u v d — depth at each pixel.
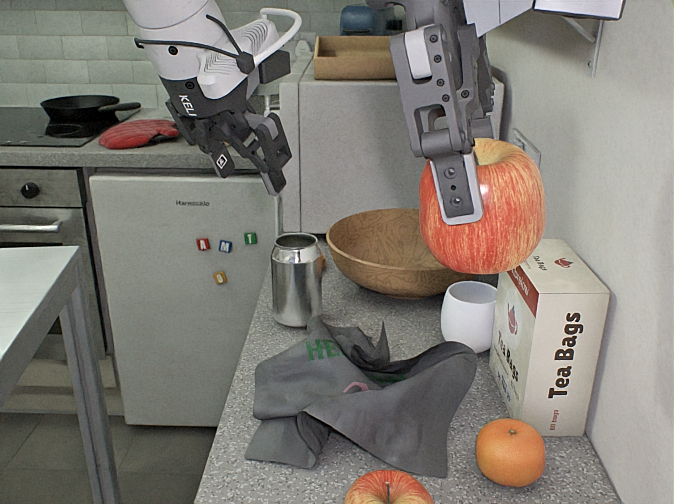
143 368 1.938
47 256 1.032
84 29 2.155
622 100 0.593
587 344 0.611
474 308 0.753
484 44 0.364
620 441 0.584
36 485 1.842
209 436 2.041
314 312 0.843
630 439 0.563
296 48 2.119
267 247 1.769
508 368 0.688
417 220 1.051
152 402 1.986
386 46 1.402
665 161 0.508
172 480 1.862
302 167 1.079
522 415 0.642
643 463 0.537
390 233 1.053
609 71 0.625
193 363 1.925
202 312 1.856
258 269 1.796
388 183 1.084
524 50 0.949
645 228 0.541
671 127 0.500
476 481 0.593
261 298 0.927
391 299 0.926
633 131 0.568
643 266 0.544
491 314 0.758
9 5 2.134
